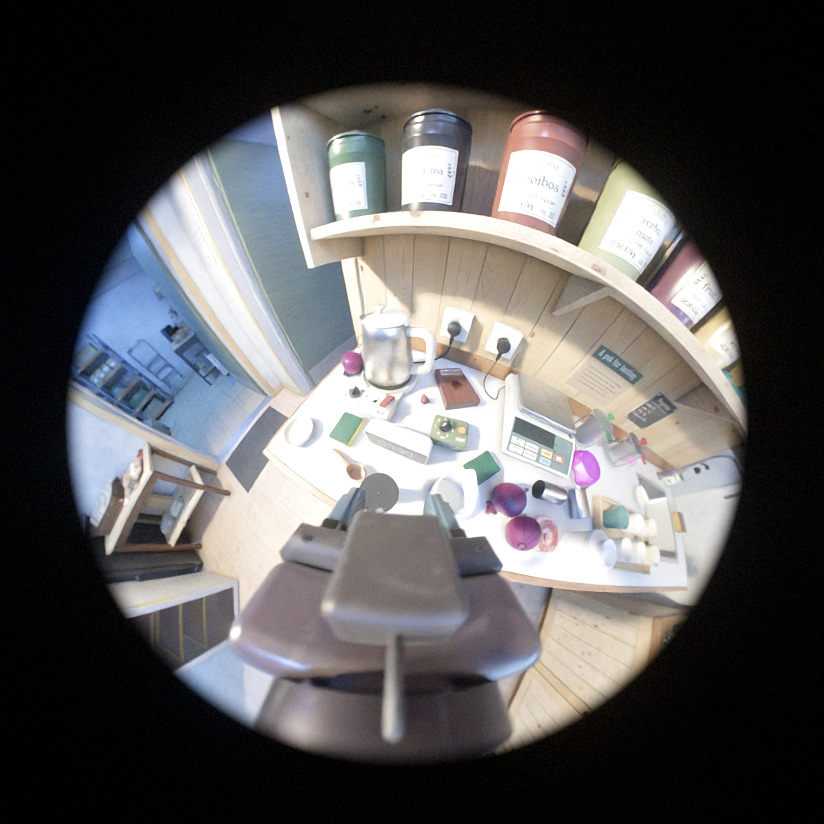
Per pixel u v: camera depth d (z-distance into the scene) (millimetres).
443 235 234
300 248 723
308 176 94
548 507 284
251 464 1149
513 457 356
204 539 703
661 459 269
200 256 362
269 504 992
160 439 518
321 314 1264
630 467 317
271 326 913
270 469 1149
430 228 161
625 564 157
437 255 283
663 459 262
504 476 330
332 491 306
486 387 481
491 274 272
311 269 910
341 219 171
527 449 325
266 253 560
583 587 166
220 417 1419
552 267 192
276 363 1247
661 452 258
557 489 264
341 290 1308
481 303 342
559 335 296
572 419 320
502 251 219
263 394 1557
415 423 401
